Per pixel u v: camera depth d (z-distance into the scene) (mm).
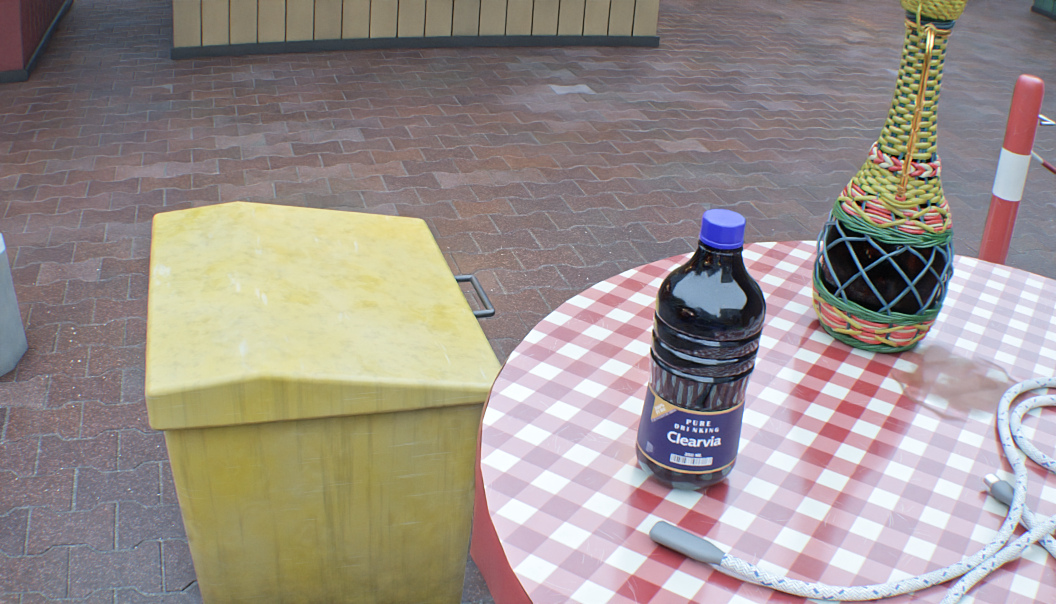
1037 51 7472
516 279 3236
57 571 1919
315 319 1702
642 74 5486
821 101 5331
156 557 2002
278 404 1544
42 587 1871
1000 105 5735
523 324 2987
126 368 2624
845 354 782
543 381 722
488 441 655
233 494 1630
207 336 1606
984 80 6267
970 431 693
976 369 771
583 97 5015
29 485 2148
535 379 724
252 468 1615
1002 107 5695
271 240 1939
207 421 1521
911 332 769
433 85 5040
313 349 1613
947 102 5625
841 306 774
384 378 1587
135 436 2363
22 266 3089
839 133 4857
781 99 5287
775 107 5141
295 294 1765
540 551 565
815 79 5740
